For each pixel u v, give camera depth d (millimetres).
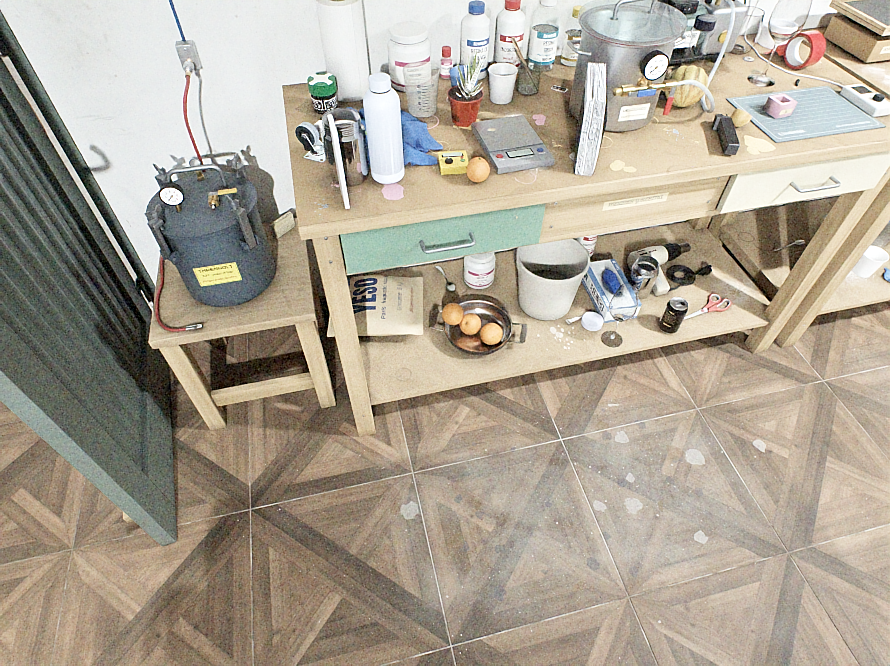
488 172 1152
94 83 1347
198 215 1296
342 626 1404
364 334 1743
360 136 1093
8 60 3454
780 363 1947
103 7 1238
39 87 1325
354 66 1334
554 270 1921
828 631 1400
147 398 1608
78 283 1380
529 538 1549
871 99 1361
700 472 1679
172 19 1287
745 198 1328
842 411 1820
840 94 1422
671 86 1196
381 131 1071
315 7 1340
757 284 2200
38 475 1665
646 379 1901
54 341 1160
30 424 1031
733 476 1671
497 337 1747
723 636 1392
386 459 1703
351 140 1083
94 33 1271
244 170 1416
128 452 1391
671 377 1907
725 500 1622
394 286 1799
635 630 1400
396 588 1463
